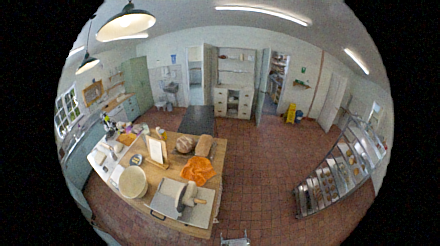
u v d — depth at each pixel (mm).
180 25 1779
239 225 977
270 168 1789
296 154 2023
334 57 1778
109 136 924
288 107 3009
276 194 1345
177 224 426
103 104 1741
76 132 705
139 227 640
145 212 427
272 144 2312
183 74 3012
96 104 1459
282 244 584
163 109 3519
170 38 2351
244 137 2502
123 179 512
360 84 1411
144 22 309
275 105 4079
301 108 3087
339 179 548
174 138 1112
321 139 2382
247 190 1456
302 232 645
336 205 742
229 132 2637
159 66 2890
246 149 2196
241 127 2816
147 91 3200
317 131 2708
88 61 249
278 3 634
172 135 1149
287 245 538
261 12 1061
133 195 483
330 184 728
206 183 727
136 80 2543
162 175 731
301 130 2752
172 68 2918
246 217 1079
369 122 2016
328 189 605
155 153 806
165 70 2846
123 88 2485
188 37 2345
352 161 433
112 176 532
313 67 2259
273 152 2113
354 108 2045
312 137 2476
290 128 2828
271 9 866
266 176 1654
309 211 819
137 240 407
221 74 2881
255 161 1939
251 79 2848
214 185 717
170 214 447
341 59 1517
